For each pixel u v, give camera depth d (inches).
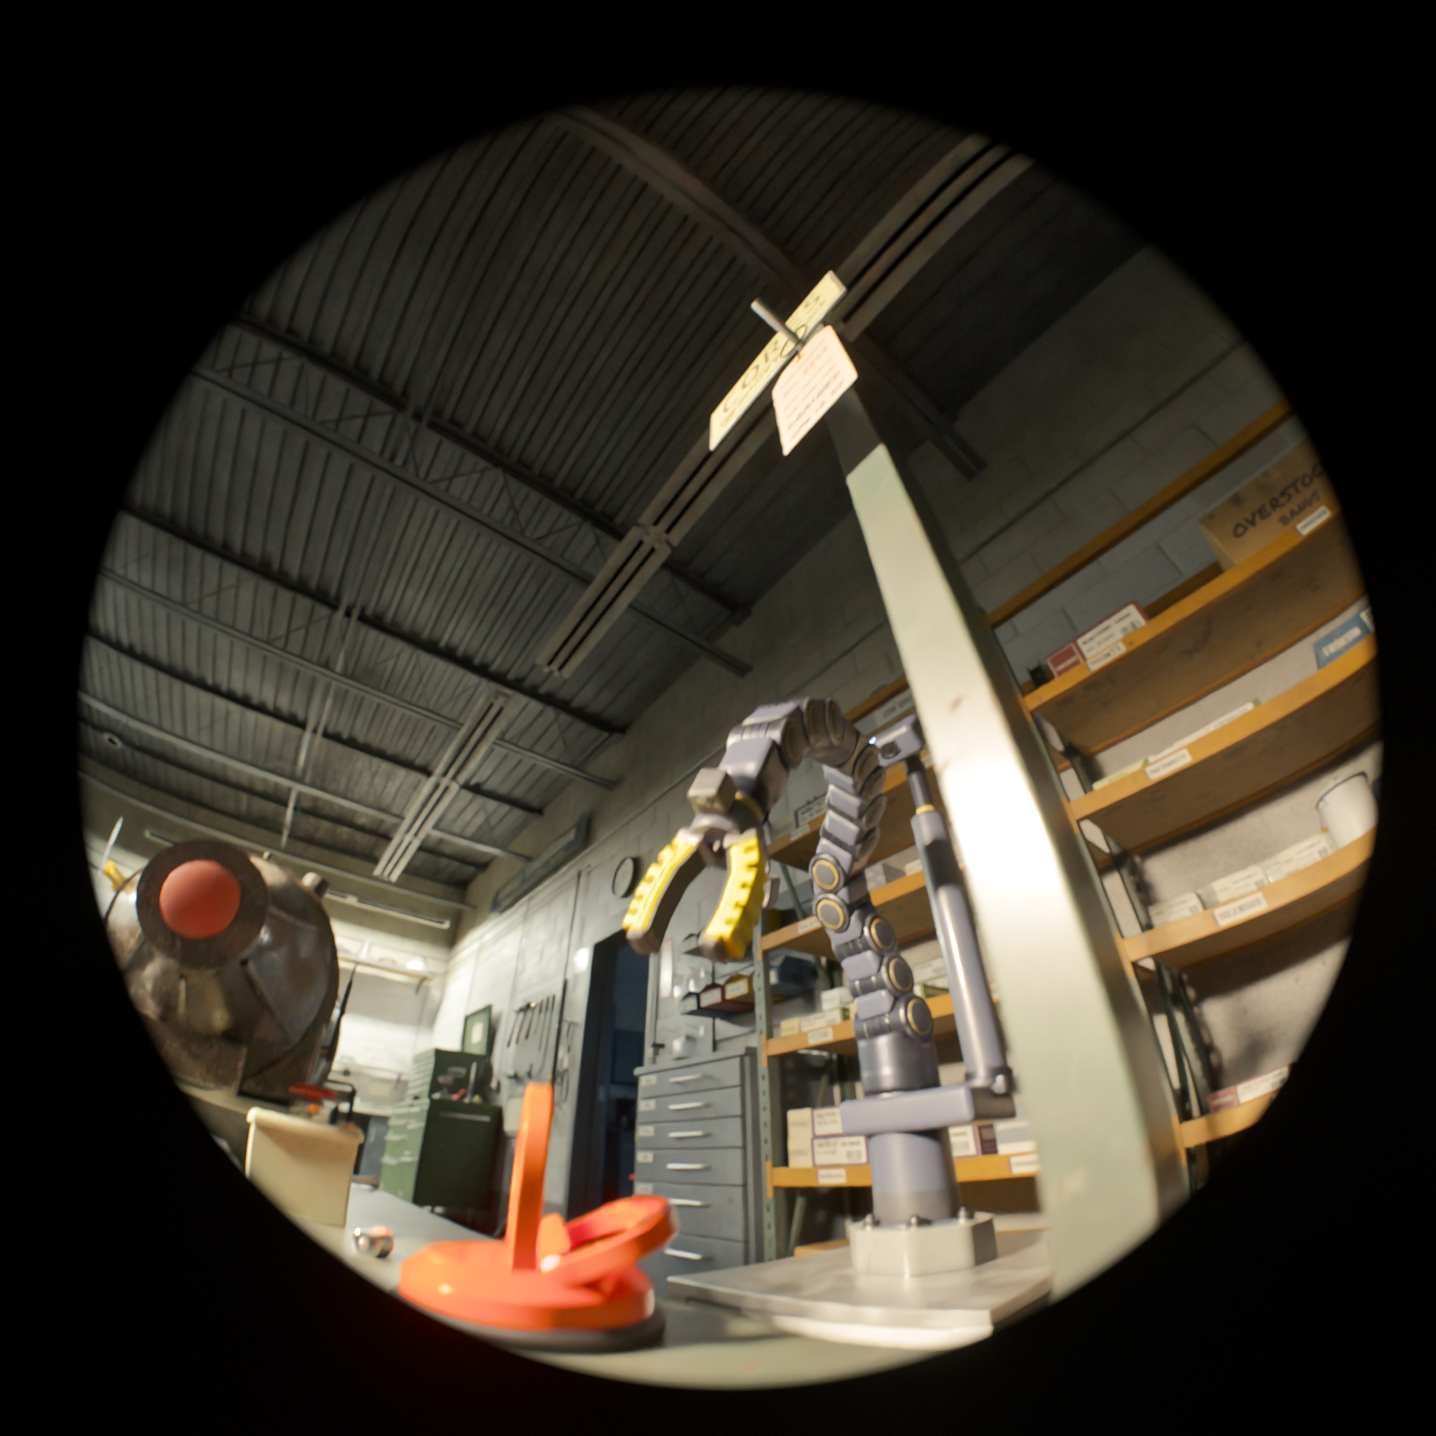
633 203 94.68
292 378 113.84
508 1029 197.40
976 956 27.84
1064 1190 4.69
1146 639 55.37
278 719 206.08
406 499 141.94
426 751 226.04
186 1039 14.83
